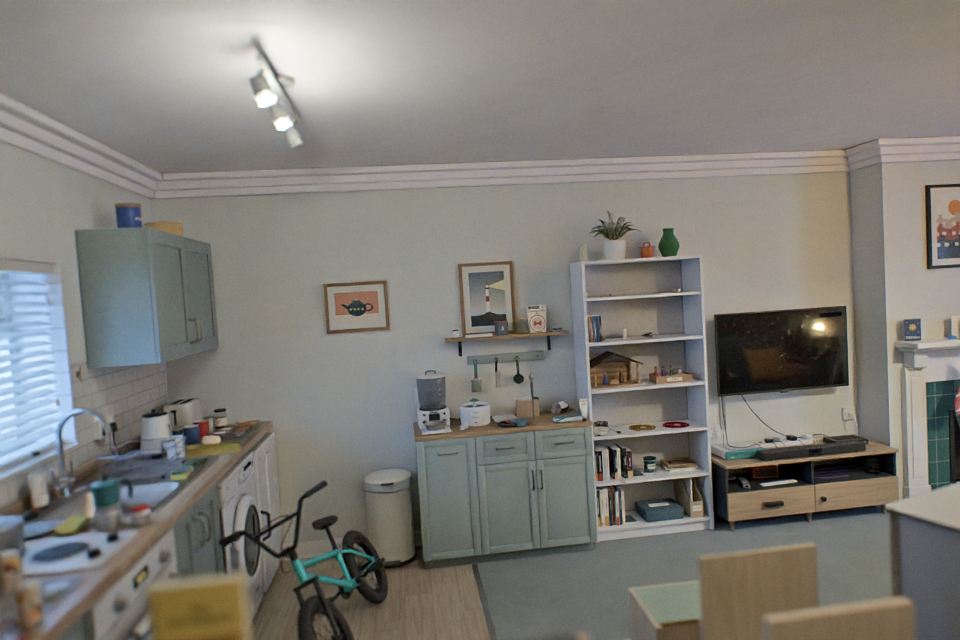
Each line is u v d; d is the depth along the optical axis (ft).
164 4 5.635
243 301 13.074
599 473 13.364
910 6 6.658
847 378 14.431
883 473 13.878
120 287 9.775
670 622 7.827
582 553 12.766
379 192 13.337
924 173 13.853
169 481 8.930
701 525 13.603
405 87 8.262
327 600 9.244
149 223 11.514
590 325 13.282
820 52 7.890
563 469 12.572
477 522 12.369
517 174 13.515
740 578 6.205
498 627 10.151
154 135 9.798
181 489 8.480
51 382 9.079
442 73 7.823
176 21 5.980
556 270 13.892
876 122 11.863
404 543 12.710
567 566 12.214
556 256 13.880
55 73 7.073
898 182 13.782
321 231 13.217
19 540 6.371
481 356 13.696
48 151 8.949
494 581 11.768
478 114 9.722
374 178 13.136
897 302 13.895
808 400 14.786
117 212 10.174
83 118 8.743
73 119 8.761
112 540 6.621
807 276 14.657
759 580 6.232
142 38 6.306
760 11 6.555
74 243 9.636
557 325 13.945
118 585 6.039
